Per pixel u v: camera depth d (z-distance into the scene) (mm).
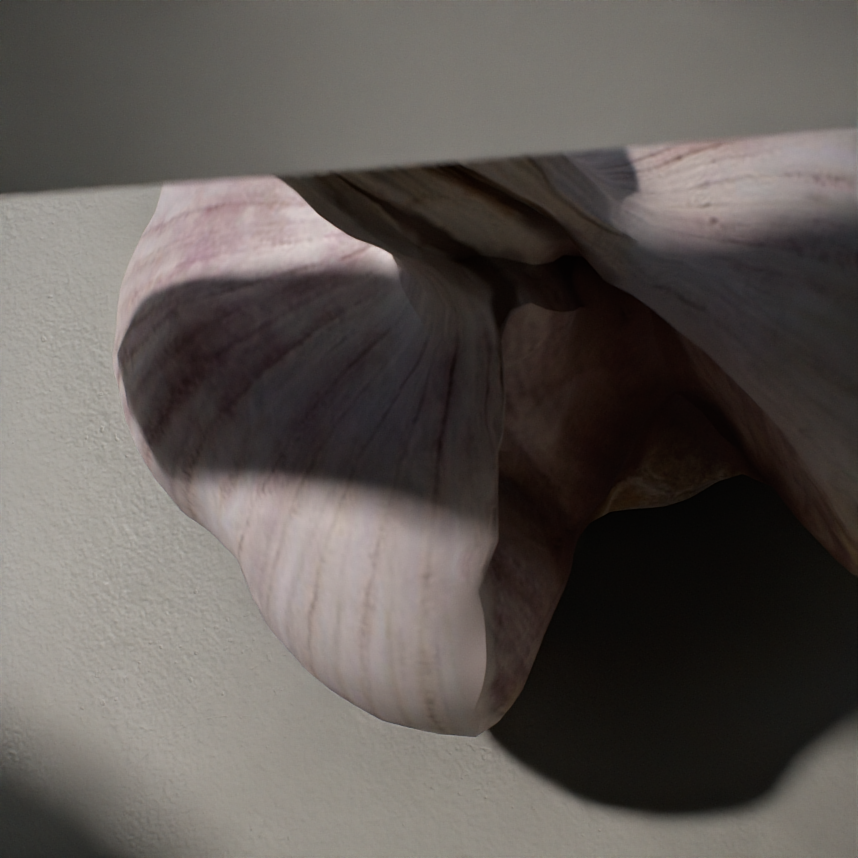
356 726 160
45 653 166
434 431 127
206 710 163
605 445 145
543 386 135
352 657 135
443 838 157
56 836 162
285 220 134
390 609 132
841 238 124
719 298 123
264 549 136
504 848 156
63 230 177
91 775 163
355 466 129
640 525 161
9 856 162
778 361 123
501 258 127
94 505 169
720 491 161
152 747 163
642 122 58
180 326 136
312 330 132
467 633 132
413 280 130
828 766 154
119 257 176
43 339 175
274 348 133
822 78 57
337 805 159
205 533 167
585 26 52
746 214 125
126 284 145
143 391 141
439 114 56
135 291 142
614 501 157
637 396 146
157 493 169
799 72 56
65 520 169
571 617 160
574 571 161
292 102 54
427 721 139
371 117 55
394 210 123
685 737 156
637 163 127
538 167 121
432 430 128
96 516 169
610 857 154
